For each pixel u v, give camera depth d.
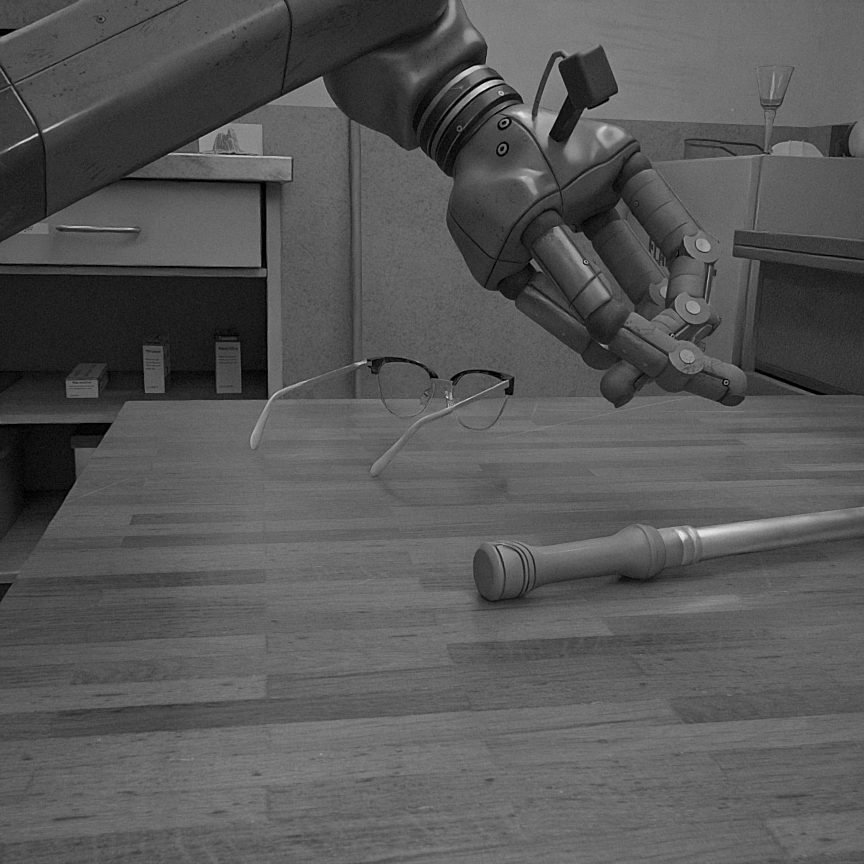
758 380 1.580
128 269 1.654
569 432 0.719
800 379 1.493
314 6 0.464
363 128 2.239
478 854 0.257
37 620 0.387
